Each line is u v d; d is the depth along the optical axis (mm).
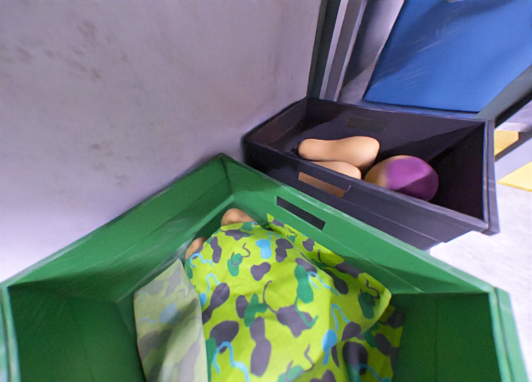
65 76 184
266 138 440
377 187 258
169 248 341
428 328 204
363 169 430
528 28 426
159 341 253
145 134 254
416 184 323
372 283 261
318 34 484
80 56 186
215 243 288
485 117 417
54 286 225
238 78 339
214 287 274
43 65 174
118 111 222
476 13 443
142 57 219
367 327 234
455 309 186
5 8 156
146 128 252
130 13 200
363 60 927
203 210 369
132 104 229
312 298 214
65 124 196
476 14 444
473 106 516
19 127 179
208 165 321
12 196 195
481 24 447
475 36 458
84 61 189
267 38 356
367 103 631
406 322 239
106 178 243
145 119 246
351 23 494
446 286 190
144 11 207
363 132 488
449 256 446
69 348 190
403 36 513
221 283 271
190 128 303
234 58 315
